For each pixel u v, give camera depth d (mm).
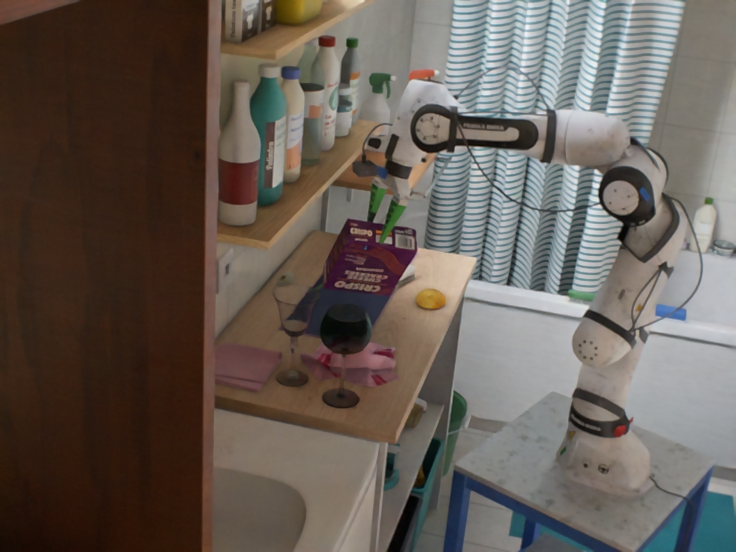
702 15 3629
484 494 2286
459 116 2095
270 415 2158
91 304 1053
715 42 3652
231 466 1952
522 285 3570
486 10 3332
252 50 1889
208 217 987
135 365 1068
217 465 1953
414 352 2406
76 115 974
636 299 2084
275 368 2293
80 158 991
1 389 1128
